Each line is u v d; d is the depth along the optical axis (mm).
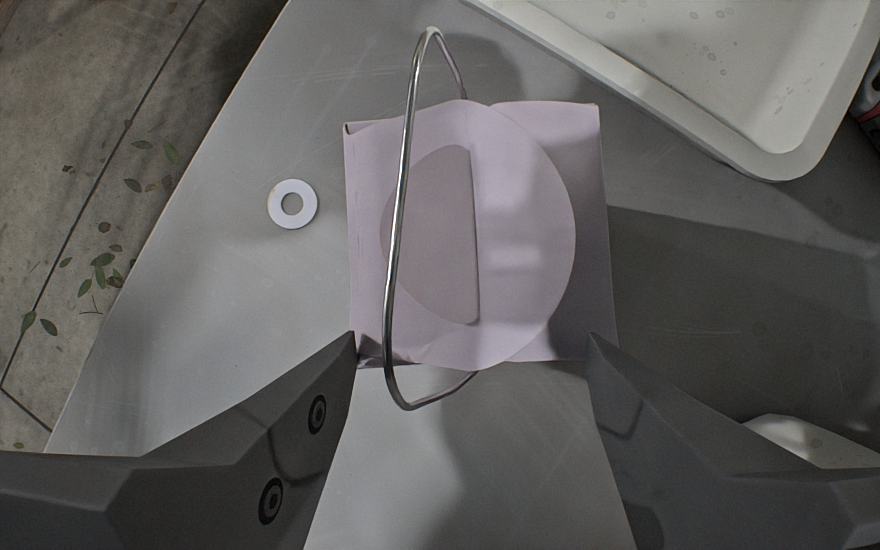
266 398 92
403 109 211
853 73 159
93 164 1130
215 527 68
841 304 192
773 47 194
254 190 216
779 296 195
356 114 213
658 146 202
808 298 194
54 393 1120
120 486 50
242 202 216
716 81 196
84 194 1129
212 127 220
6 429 1130
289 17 218
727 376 196
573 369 201
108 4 1144
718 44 197
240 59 1105
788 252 195
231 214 217
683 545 74
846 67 159
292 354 212
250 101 218
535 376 203
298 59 216
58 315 1125
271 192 215
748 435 74
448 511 204
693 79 197
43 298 1130
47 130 1146
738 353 196
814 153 160
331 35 216
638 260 201
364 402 209
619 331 200
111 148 1127
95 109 1135
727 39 196
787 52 193
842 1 179
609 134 203
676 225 200
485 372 205
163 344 217
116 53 1136
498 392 204
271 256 214
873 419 189
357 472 208
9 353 1135
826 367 192
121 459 65
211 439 79
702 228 199
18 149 1153
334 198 213
